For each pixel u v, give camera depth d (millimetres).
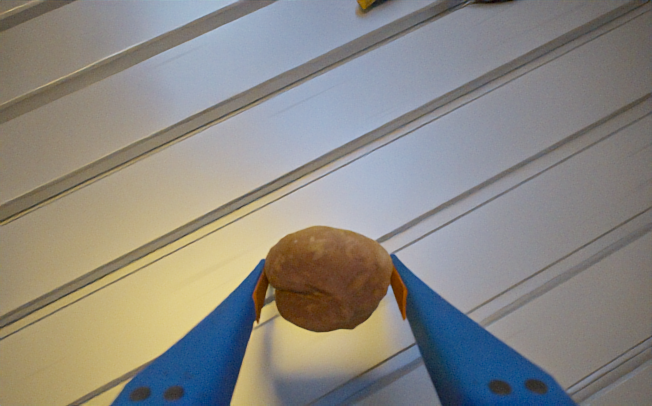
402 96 203
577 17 215
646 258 189
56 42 206
